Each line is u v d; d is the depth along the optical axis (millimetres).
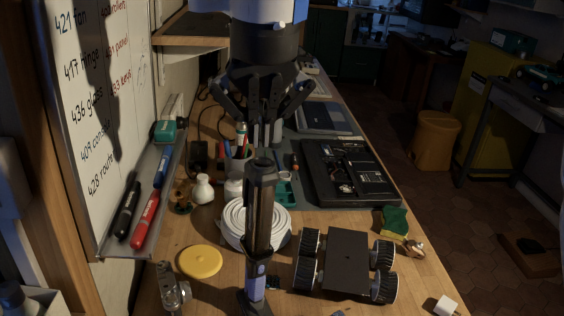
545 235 2135
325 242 807
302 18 356
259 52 353
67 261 405
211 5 356
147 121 746
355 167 1137
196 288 723
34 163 333
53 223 373
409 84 3980
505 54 2257
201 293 713
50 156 365
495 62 2328
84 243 447
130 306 663
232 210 865
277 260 810
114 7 503
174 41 730
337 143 1269
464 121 2713
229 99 409
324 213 969
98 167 478
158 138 751
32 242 384
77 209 418
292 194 1020
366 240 808
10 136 314
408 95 4051
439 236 2089
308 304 709
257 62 360
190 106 1505
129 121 618
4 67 281
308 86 417
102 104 485
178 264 767
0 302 348
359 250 778
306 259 728
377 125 3433
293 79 409
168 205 949
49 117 354
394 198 1000
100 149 484
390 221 918
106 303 533
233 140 1289
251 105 412
